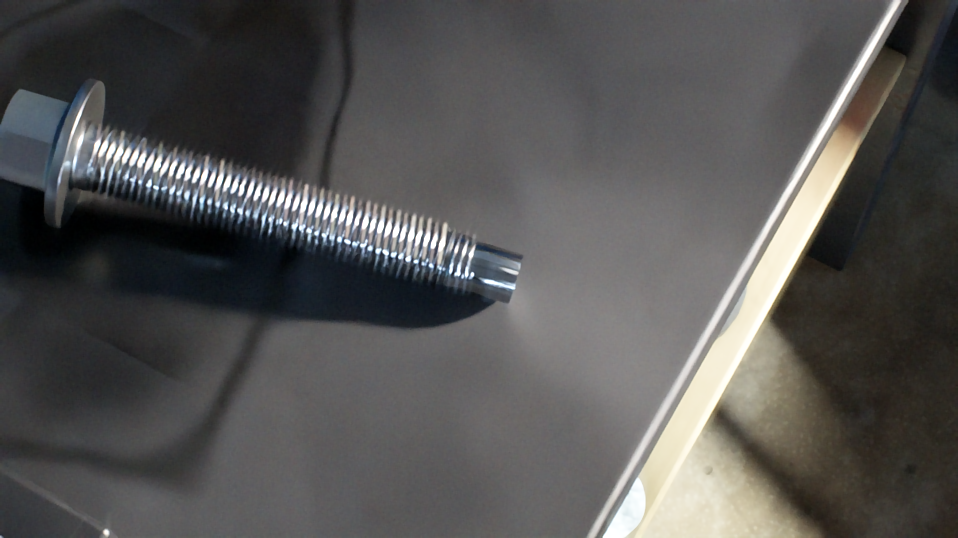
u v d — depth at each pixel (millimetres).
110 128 402
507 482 376
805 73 412
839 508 1280
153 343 384
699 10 418
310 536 371
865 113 1099
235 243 393
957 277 1347
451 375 384
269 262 393
